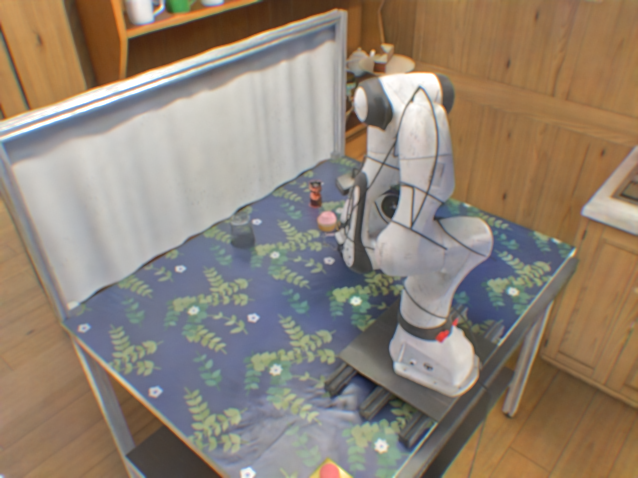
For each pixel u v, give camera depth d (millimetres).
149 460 1897
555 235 2805
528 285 1622
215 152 1753
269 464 1178
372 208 1393
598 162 2484
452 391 1270
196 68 1534
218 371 1379
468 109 2793
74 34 1832
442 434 1235
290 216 1918
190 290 1619
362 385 1341
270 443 1218
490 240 1156
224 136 1769
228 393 1325
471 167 2944
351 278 1655
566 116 2475
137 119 1488
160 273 1681
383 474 1157
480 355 1365
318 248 1772
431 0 2646
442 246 1121
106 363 1405
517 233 1826
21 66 1740
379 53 2954
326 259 1727
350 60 2876
